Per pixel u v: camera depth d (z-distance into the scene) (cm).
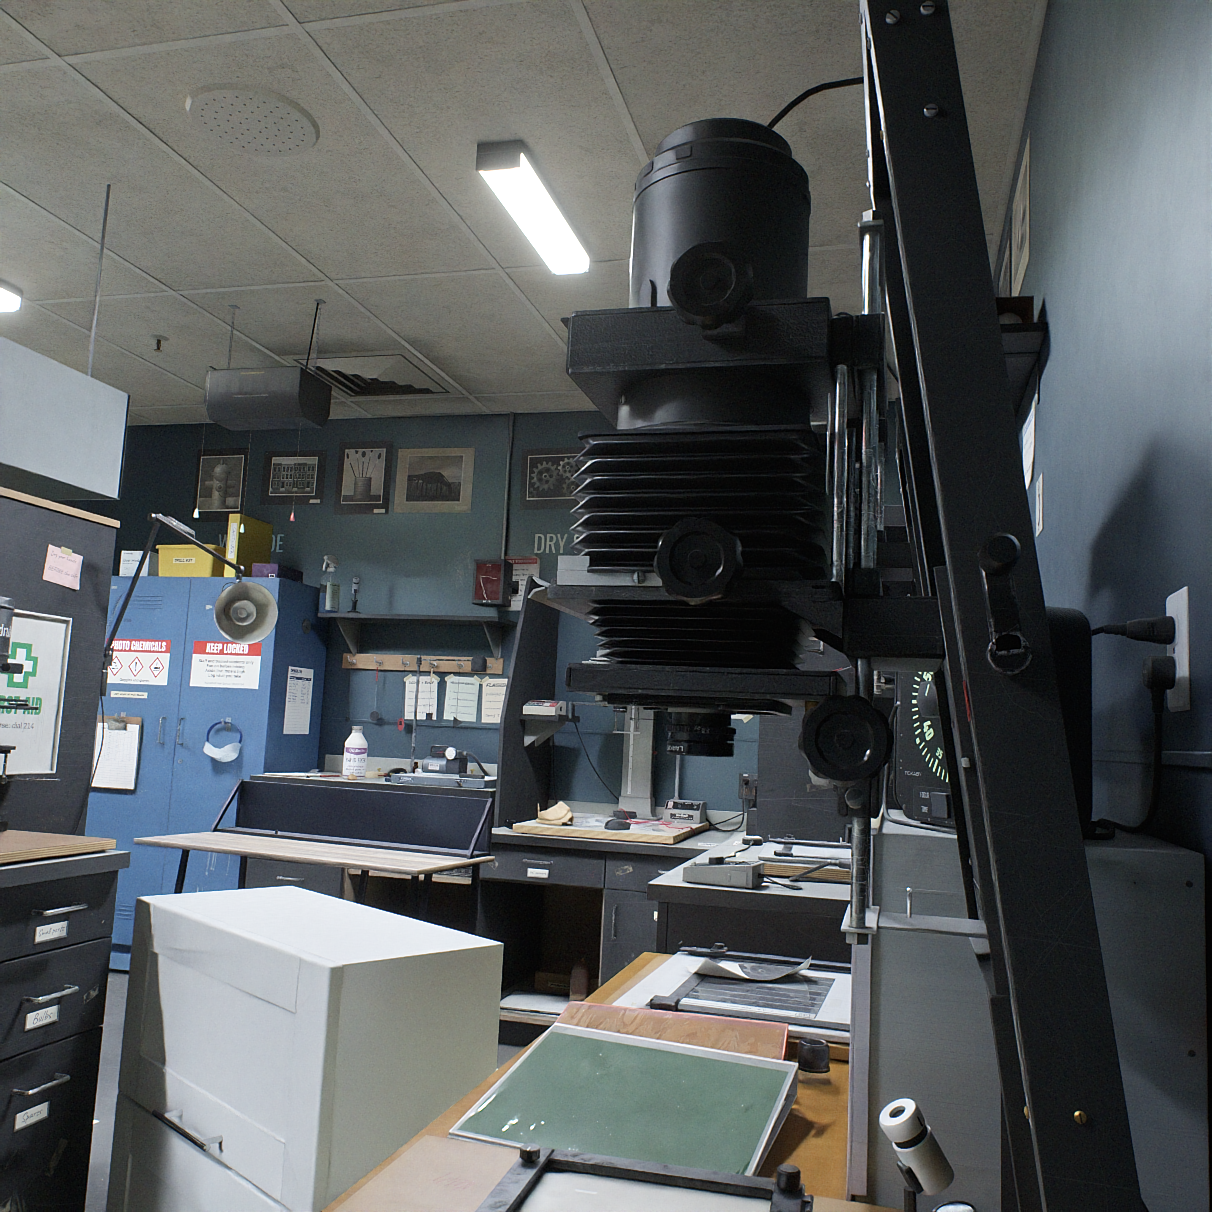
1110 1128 53.8
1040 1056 55.0
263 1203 172.4
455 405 496.7
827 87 81.9
